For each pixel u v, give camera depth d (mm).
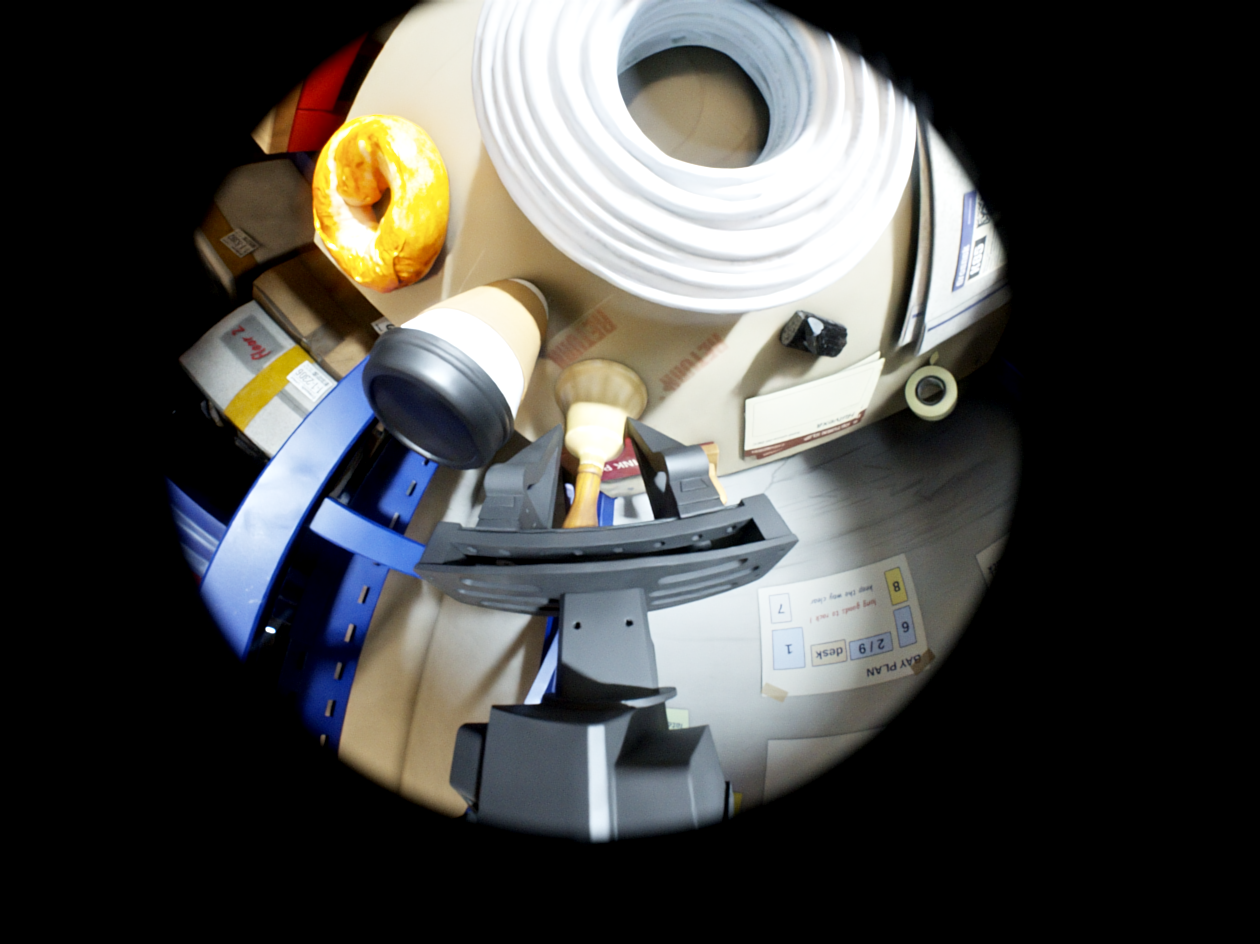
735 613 207
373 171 56
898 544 118
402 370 50
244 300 114
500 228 105
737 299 72
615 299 133
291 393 159
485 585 62
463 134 64
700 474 89
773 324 125
